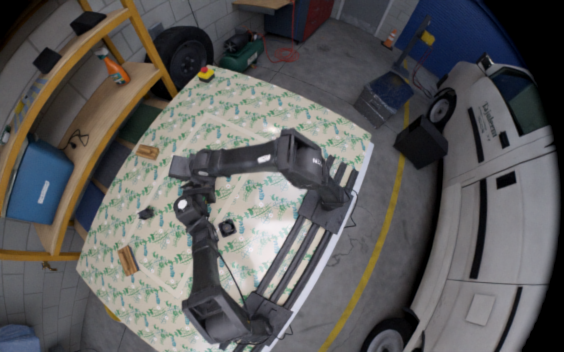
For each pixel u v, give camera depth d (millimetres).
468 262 602
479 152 680
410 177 1521
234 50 1343
